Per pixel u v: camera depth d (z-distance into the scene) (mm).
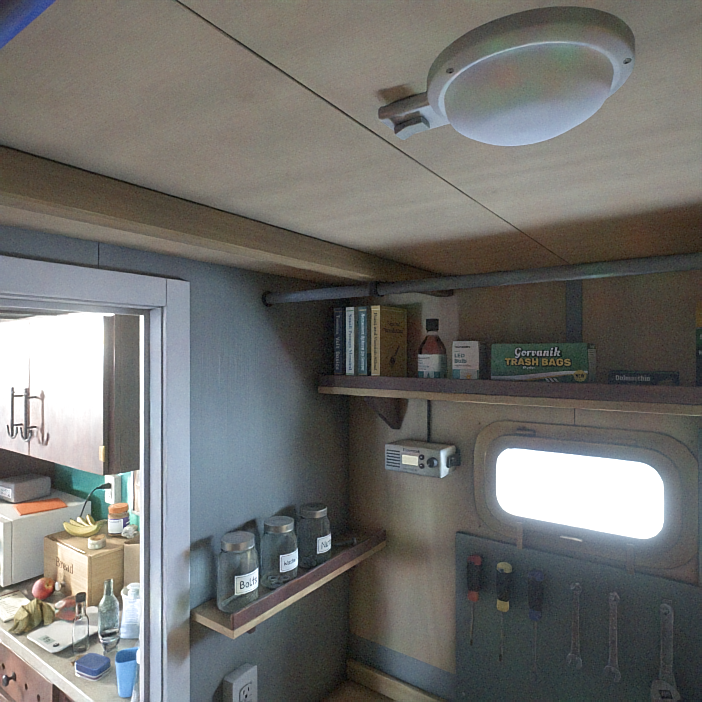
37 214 667
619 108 378
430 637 1280
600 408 898
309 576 1081
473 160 480
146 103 370
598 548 1045
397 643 1336
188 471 966
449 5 266
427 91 335
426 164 490
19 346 1918
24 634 1594
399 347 1271
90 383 1607
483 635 1184
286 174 517
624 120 397
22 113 385
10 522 1904
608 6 266
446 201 610
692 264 679
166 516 927
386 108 369
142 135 424
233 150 456
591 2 263
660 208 641
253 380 1124
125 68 324
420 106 354
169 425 932
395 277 1008
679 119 396
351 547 1221
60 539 1912
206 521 1017
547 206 631
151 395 947
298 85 345
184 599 958
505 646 1153
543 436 1110
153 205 563
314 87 348
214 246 658
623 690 1013
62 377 1717
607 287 1043
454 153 463
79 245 810
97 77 335
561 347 962
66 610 1626
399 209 644
